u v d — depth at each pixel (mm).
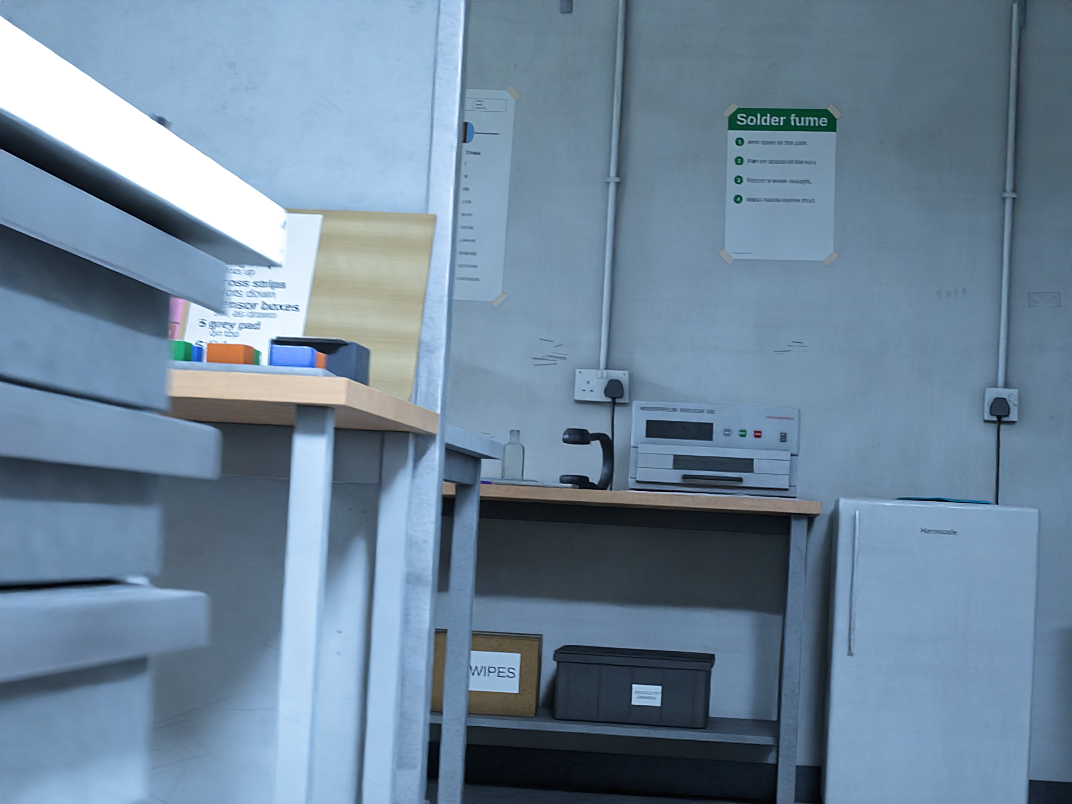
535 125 6003
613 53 5991
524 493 5187
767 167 5924
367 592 3205
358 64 3257
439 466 3217
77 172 807
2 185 703
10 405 721
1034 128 5852
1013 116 5839
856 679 5260
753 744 5830
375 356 3091
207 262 958
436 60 3240
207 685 3222
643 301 5939
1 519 790
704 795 5833
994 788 5208
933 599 5252
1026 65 5865
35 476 825
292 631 2540
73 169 800
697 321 5919
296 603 2542
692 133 5953
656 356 5925
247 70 3275
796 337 5887
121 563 939
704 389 5905
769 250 5909
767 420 5383
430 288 3219
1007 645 5226
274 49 3273
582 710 5436
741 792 5823
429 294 3219
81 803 899
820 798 5799
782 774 5127
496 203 6000
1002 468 5804
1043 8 5869
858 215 5889
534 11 6023
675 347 5921
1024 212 5840
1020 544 5238
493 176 6006
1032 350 5815
